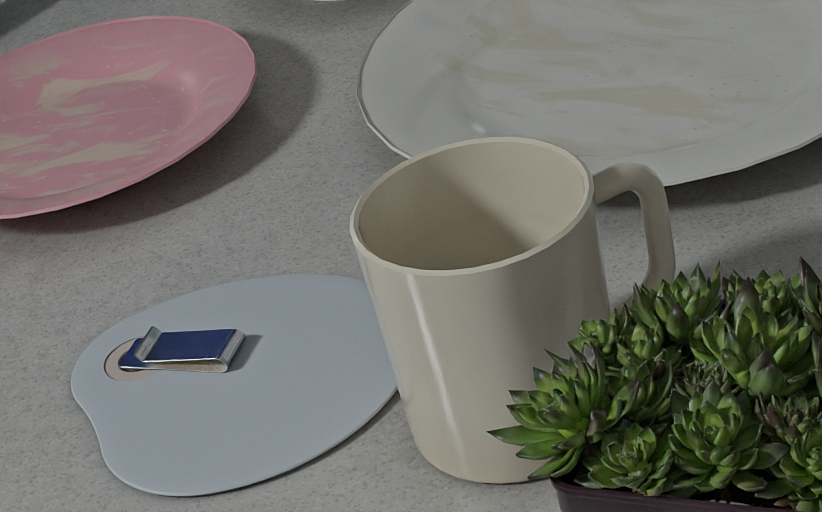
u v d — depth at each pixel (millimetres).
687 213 730
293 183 813
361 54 906
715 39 832
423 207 633
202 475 646
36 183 849
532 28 877
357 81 832
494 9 885
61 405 707
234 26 965
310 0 972
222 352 695
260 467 644
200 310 736
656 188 617
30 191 844
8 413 709
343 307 717
